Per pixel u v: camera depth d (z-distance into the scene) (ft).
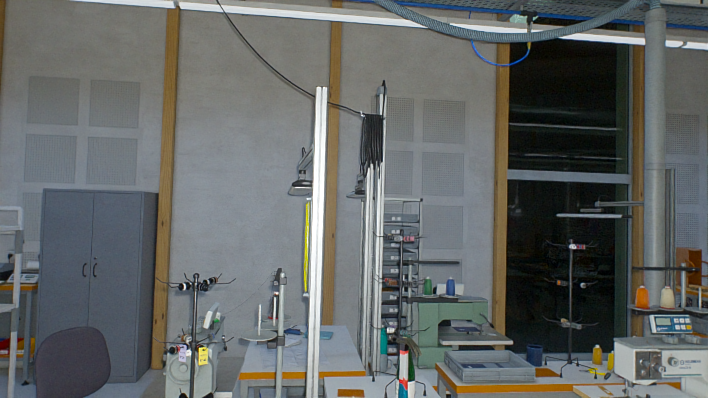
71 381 7.483
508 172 17.012
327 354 9.081
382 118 8.063
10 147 15.034
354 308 16.186
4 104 15.055
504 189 16.652
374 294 8.388
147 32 15.662
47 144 15.171
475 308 9.892
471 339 9.644
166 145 15.314
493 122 17.014
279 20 16.204
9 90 15.087
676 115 17.903
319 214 5.220
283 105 16.124
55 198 13.720
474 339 9.651
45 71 15.237
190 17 15.846
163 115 15.334
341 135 16.331
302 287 15.997
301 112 16.190
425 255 16.548
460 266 16.688
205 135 15.777
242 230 15.820
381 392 6.736
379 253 8.430
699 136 17.991
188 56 15.796
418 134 16.663
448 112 16.823
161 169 15.270
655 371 6.160
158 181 15.546
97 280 13.784
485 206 16.872
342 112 16.362
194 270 15.590
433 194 16.656
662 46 9.292
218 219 15.737
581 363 8.770
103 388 13.375
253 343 9.683
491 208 16.897
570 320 8.292
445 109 16.855
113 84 15.477
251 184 15.906
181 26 15.801
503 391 7.530
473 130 16.913
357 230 16.288
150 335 15.097
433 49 16.833
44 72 15.232
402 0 10.778
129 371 13.807
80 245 13.760
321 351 9.254
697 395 6.449
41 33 15.261
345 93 16.397
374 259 8.509
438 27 9.366
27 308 13.516
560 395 7.695
